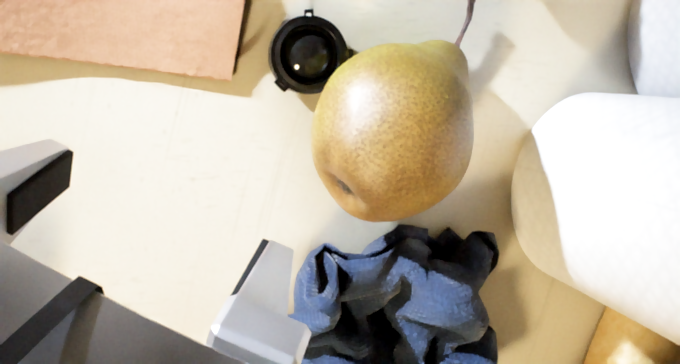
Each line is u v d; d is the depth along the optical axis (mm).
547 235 303
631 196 237
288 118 295
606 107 291
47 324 78
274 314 106
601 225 255
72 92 265
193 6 266
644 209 228
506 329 353
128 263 286
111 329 86
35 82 259
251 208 298
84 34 257
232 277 301
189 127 283
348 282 285
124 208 281
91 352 81
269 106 291
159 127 279
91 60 261
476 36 313
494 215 336
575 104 317
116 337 85
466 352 305
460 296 280
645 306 237
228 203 294
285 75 276
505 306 349
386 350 305
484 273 307
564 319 365
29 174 126
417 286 285
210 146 287
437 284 280
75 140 269
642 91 344
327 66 283
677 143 224
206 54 274
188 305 298
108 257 283
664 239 215
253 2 280
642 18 326
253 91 288
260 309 106
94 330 85
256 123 291
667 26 304
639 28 328
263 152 294
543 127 323
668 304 218
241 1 270
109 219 280
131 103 273
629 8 338
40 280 88
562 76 332
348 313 298
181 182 286
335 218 310
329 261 285
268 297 116
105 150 274
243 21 280
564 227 285
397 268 287
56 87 262
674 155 222
